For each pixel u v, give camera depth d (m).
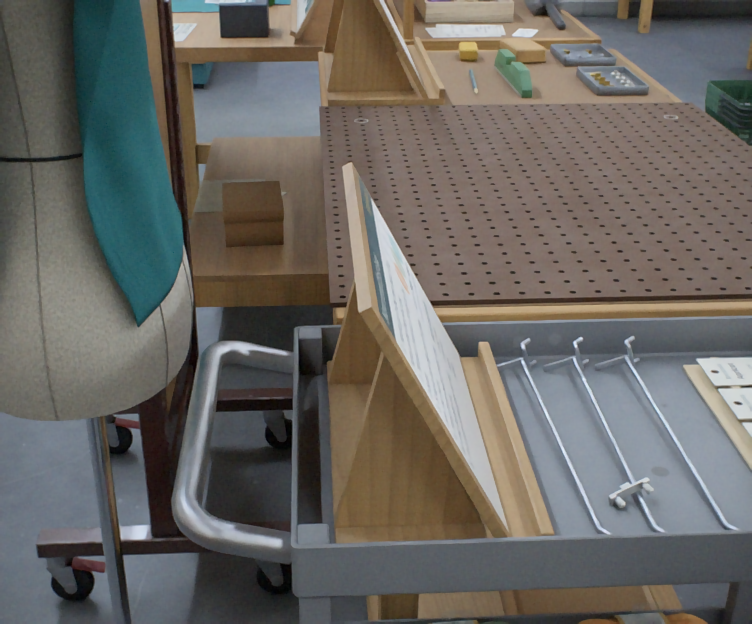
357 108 1.654
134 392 1.141
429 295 1.022
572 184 1.325
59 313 1.067
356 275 0.687
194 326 2.243
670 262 1.099
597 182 1.332
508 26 2.306
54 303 1.064
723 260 1.104
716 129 1.554
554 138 1.508
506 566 0.708
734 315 1.016
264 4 2.348
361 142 1.487
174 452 1.973
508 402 0.882
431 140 1.497
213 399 0.861
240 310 3.068
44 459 2.365
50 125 1.021
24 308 1.064
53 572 1.899
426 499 0.746
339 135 1.518
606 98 1.739
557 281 1.054
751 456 0.852
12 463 2.350
